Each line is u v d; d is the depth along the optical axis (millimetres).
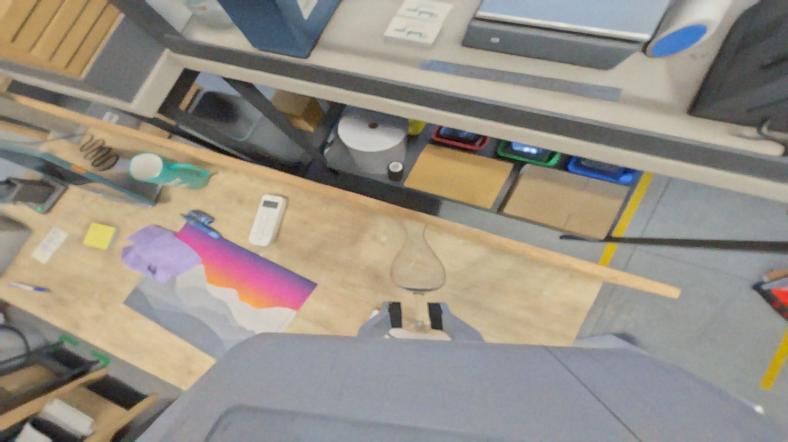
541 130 281
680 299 990
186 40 327
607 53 262
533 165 879
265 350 93
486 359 79
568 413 58
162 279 434
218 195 447
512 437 54
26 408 1008
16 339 1314
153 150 481
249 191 439
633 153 269
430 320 128
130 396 1265
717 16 229
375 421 60
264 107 550
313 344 95
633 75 280
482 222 1135
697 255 1001
